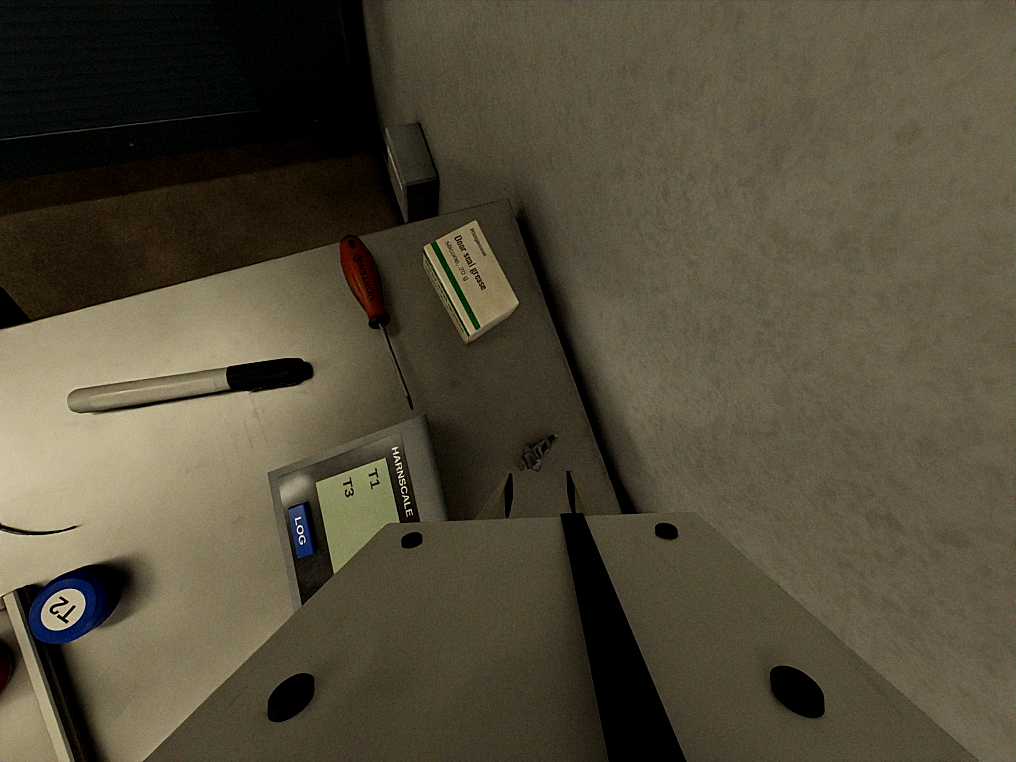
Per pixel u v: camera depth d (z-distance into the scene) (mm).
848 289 144
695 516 106
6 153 717
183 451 241
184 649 225
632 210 238
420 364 303
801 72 136
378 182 1131
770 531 215
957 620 144
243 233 980
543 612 67
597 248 285
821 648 55
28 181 848
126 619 219
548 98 284
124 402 227
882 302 135
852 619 185
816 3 127
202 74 746
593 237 285
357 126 1026
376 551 96
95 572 210
